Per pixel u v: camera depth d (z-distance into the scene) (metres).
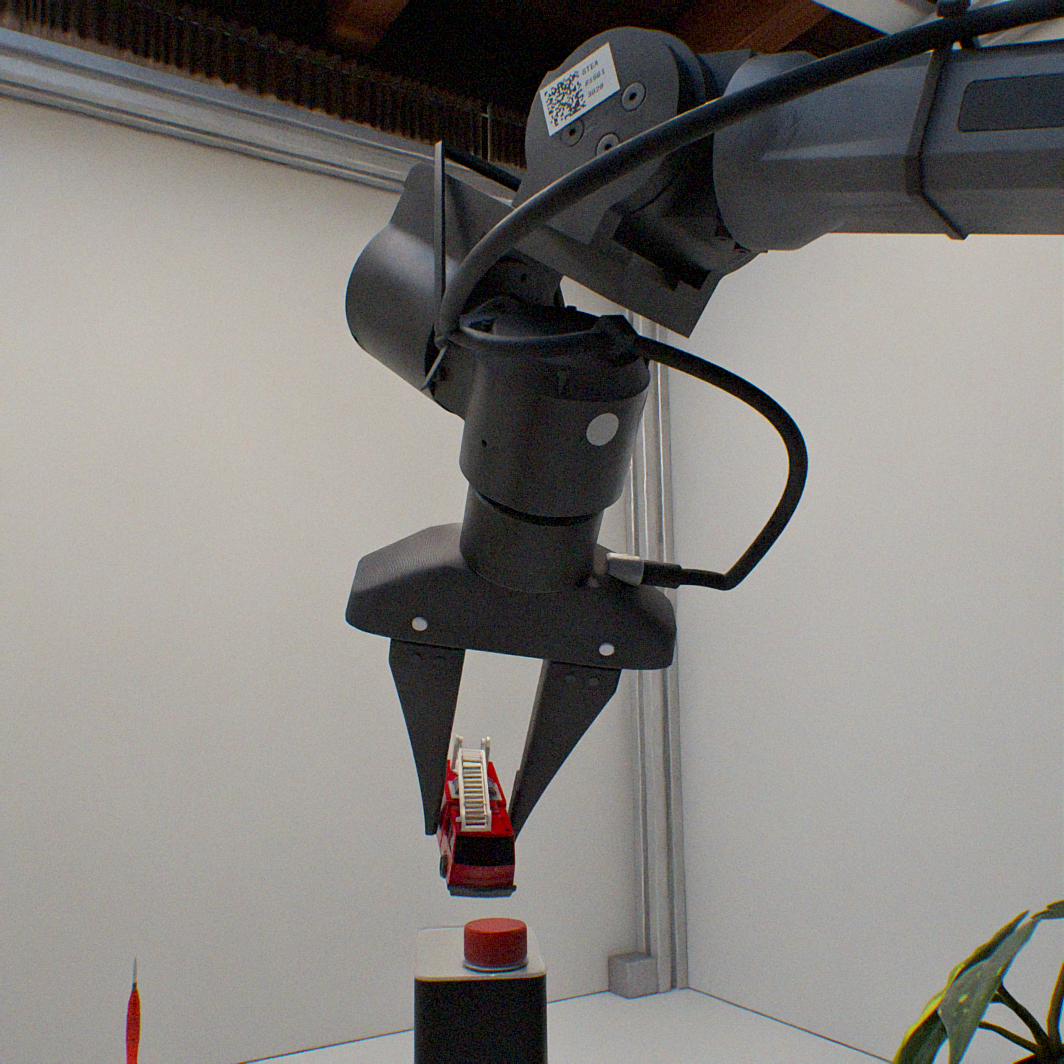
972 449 0.883
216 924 0.937
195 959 0.924
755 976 1.060
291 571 1.013
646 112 0.301
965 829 0.867
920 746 0.909
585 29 2.350
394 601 0.385
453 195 0.364
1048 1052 0.536
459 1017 0.502
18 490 0.898
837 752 0.987
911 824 0.912
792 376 1.067
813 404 1.040
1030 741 0.823
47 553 0.904
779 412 0.342
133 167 0.984
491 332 0.342
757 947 1.060
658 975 1.127
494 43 2.331
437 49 2.252
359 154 1.064
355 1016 0.991
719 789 1.122
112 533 0.933
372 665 1.044
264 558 1.001
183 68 1.898
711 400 1.172
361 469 1.065
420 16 2.241
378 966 1.008
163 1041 0.902
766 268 1.110
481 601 0.383
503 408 0.335
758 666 1.083
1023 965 0.816
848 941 0.962
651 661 0.400
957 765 0.877
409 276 0.365
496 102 2.313
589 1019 1.041
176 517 0.964
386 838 1.029
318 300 1.064
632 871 1.173
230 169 1.033
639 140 0.228
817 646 1.016
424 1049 0.500
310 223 1.070
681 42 0.307
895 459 0.951
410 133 2.125
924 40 0.254
